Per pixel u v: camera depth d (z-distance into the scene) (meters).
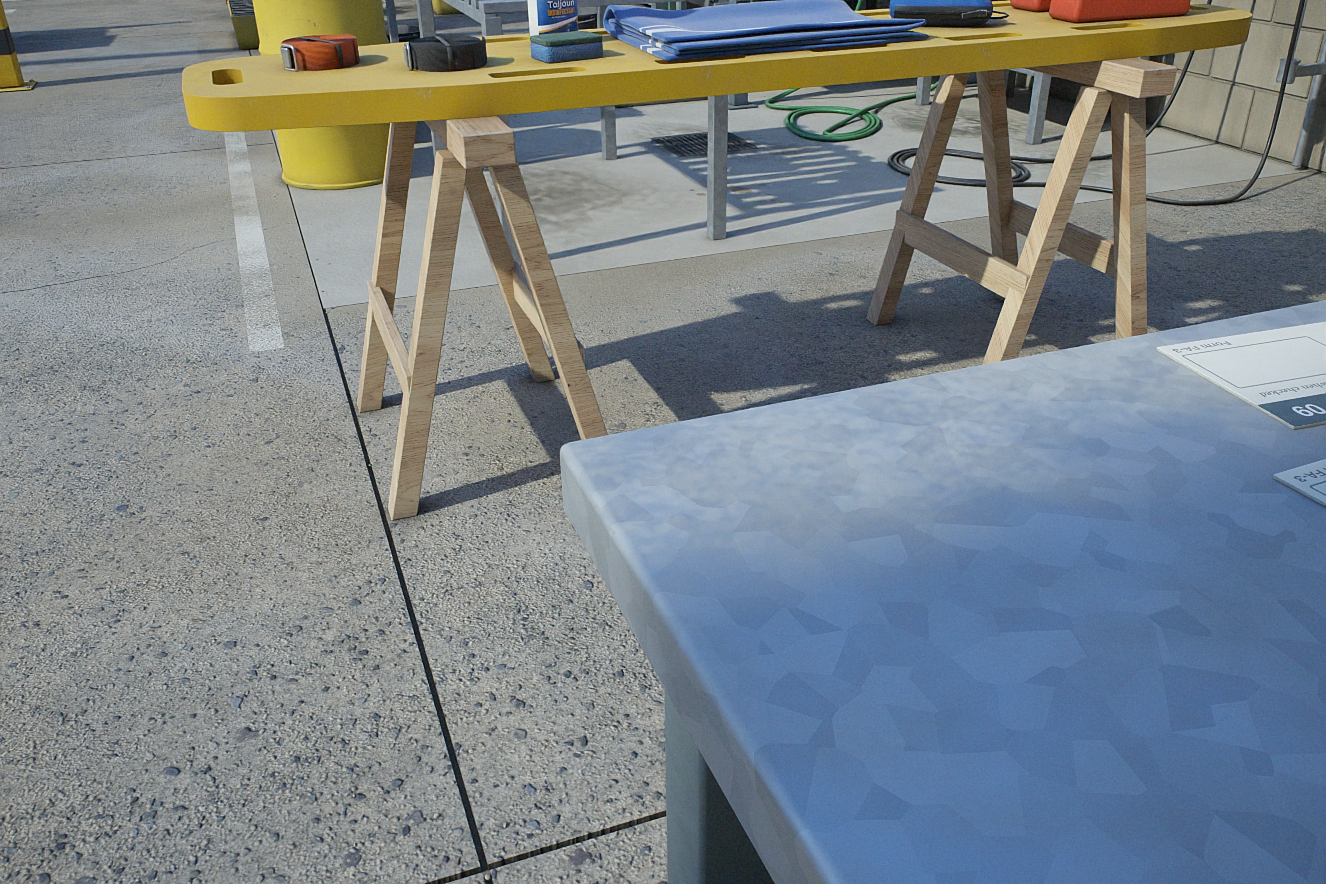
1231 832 0.238
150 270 2.763
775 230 2.983
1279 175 3.402
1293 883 0.226
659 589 0.318
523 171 3.554
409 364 1.648
